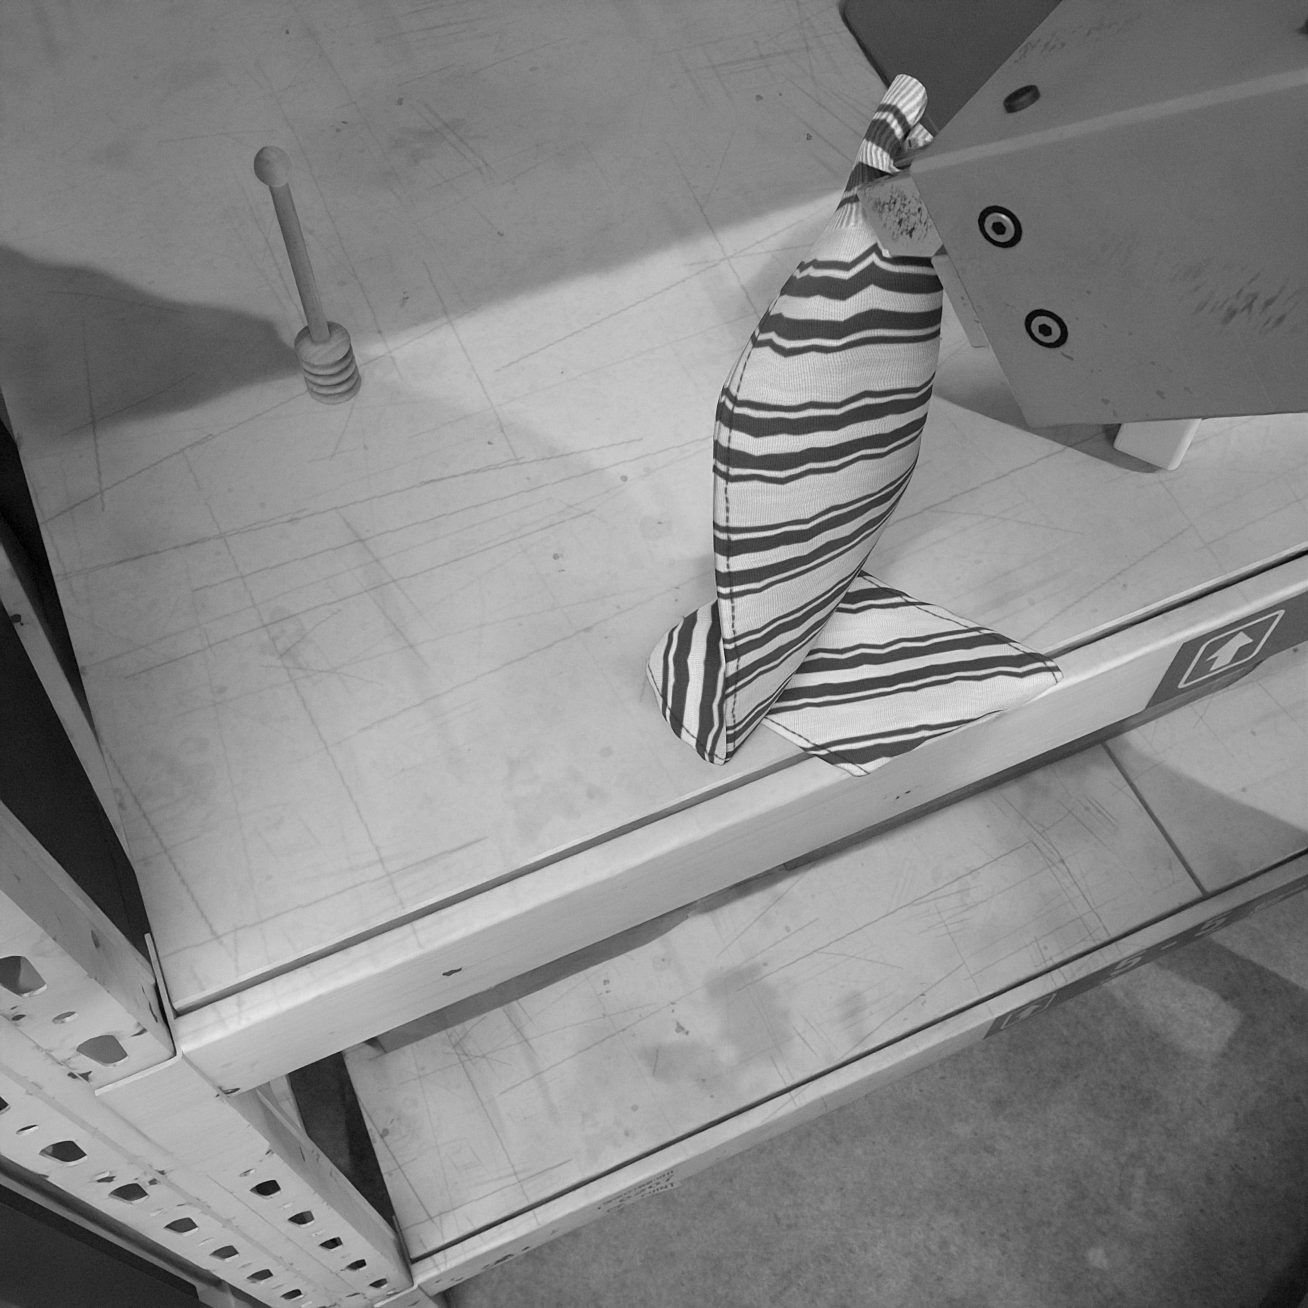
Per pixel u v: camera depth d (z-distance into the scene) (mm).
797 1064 894
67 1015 710
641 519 527
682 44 662
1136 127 222
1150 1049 1096
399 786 474
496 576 515
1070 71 248
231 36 669
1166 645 500
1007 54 653
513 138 632
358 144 631
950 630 494
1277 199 217
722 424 379
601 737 482
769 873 958
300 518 529
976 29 662
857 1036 902
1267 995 1116
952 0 673
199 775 477
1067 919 939
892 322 347
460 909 452
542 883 456
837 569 417
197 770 478
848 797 490
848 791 486
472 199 613
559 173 620
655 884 481
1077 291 251
